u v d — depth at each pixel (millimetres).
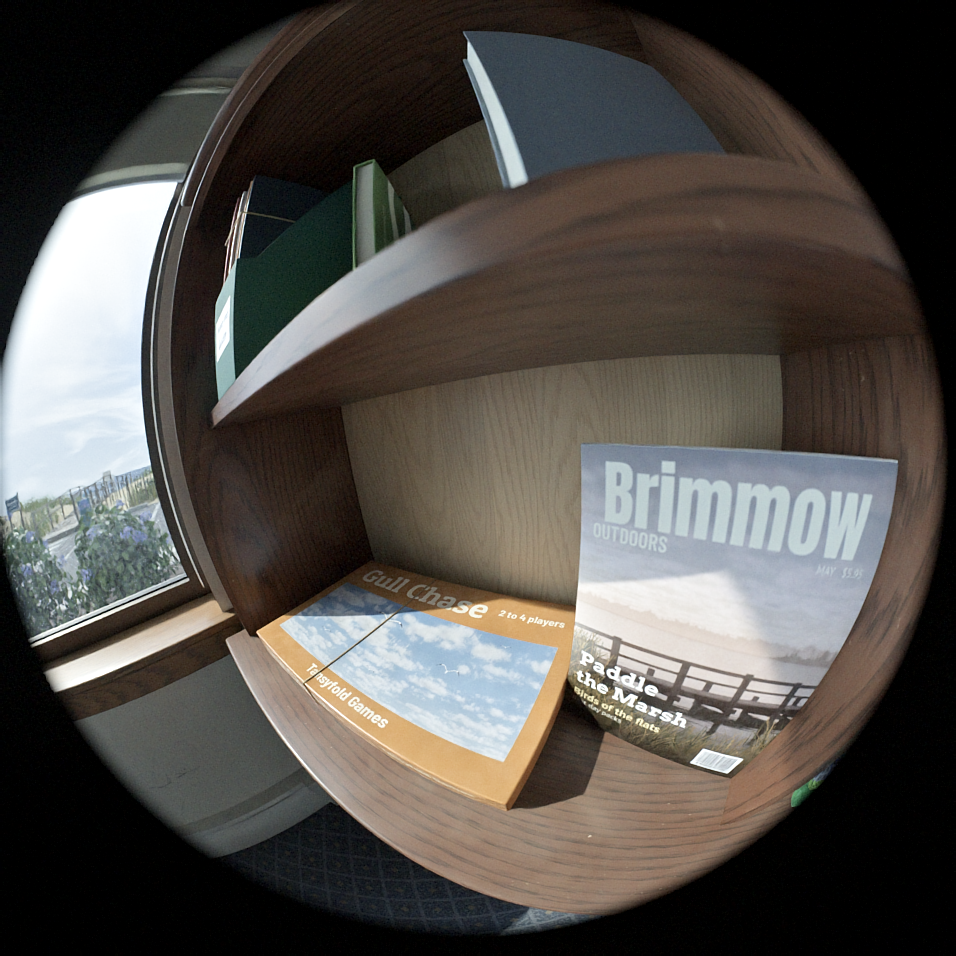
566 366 286
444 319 87
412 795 132
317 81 90
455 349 144
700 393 216
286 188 201
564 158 69
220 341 208
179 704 206
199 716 231
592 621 191
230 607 373
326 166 270
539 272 55
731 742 76
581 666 201
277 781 294
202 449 305
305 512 456
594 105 58
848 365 58
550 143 67
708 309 73
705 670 113
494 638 287
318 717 214
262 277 188
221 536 324
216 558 313
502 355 186
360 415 490
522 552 370
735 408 198
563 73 50
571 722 200
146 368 300
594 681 190
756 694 76
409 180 320
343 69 84
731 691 93
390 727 176
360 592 397
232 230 187
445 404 383
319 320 91
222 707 286
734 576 107
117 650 147
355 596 387
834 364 74
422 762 141
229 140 100
